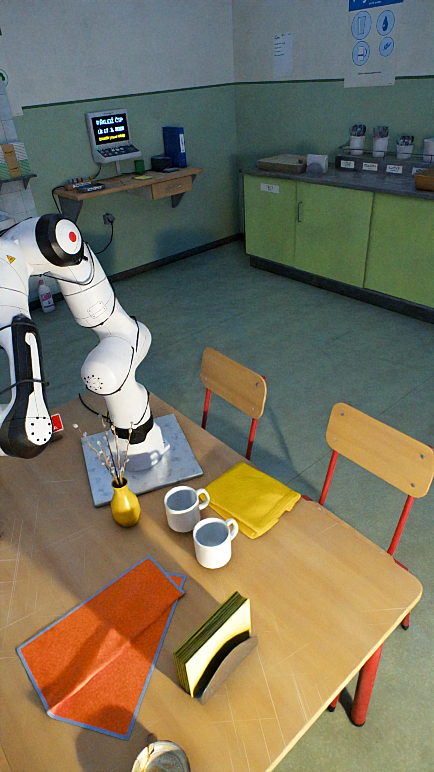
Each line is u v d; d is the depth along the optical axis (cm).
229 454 140.7
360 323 339.6
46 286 383.7
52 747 82.5
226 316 363.4
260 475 129.8
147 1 362.8
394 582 103.6
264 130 434.4
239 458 139.0
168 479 132.3
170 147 409.9
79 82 354.1
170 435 148.0
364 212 330.1
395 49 324.5
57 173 369.0
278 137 425.9
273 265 425.3
